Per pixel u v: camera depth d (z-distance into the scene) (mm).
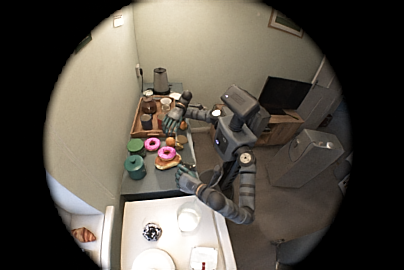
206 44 1322
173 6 1021
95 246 450
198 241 605
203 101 1853
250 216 562
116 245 593
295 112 1994
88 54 447
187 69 1495
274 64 1577
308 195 1700
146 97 1040
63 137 340
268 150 2166
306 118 2270
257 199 1622
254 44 1373
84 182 428
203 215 685
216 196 438
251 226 1414
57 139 313
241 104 588
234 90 626
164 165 757
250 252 1246
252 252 1246
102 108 590
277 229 1404
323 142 1175
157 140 905
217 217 688
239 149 717
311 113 2183
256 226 1417
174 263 518
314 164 1338
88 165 463
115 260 544
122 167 808
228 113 1680
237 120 701
